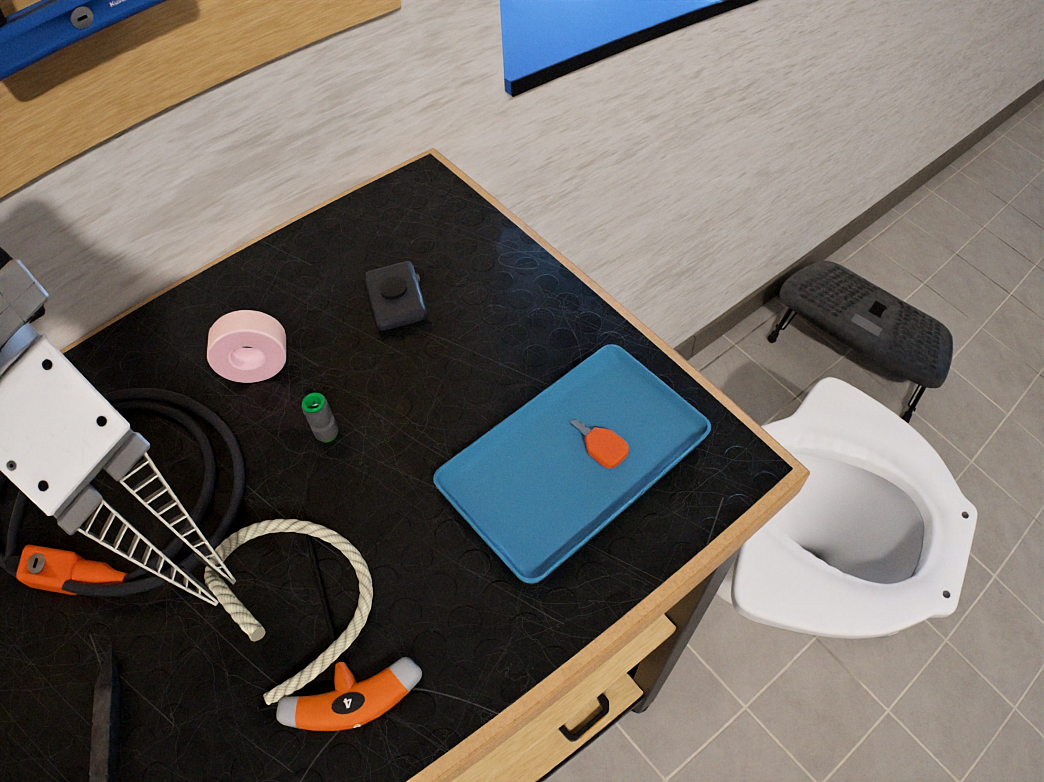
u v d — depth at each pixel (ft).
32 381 1.120
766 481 1.818
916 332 5.302
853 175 5.726
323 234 2.445
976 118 7.127
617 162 3.597
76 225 2.013
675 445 1.883
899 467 3.788
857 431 3.917
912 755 3.873
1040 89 8.272
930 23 4.879
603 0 3.195
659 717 4.161
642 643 2.763
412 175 2.619
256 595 1.678
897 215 6.809
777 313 6.058
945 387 5.528
